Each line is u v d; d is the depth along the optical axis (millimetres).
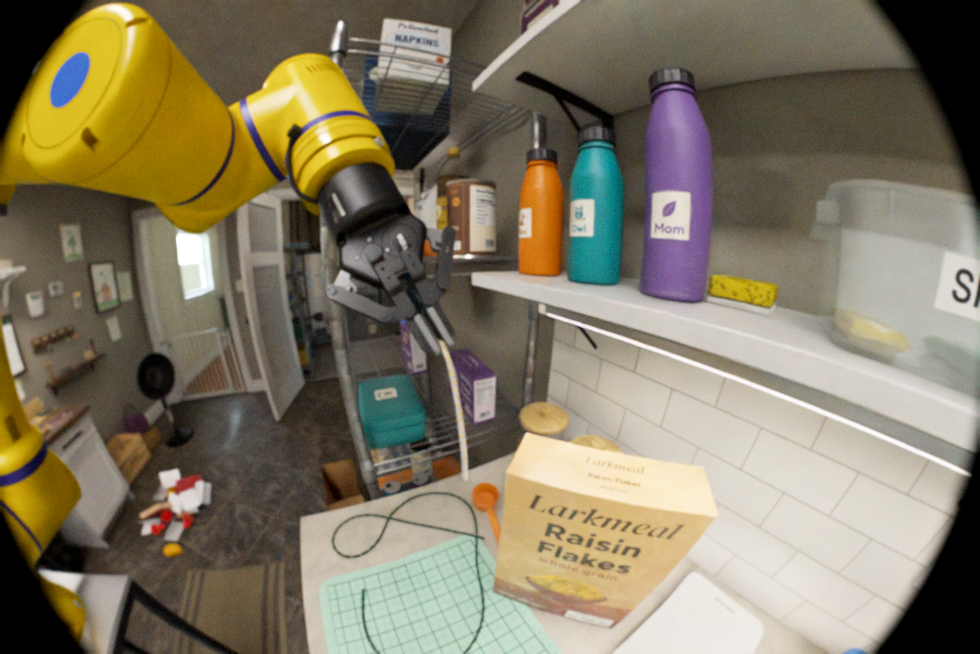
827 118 107
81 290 776
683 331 153
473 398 635
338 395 2519
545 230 360
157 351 1716
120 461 812
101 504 482
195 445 1442
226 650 250
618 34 178
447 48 433
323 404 2334
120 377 1174
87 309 844
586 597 228
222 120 114
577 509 203
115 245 1138
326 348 3791
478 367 678
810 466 167
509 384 818
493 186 528
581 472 221
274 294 2117
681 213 185
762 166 200
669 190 186
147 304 1583
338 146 172
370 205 187
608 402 480
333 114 170
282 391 2126
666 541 171
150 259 1695
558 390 608
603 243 276
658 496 180
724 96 207
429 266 1358
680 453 346
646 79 246
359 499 1054
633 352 423
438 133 723
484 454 1059
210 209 172
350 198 183
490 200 528
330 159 171
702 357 144
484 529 431
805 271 182
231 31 452
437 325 221
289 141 164
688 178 173
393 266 214
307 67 163
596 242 278
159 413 1633
